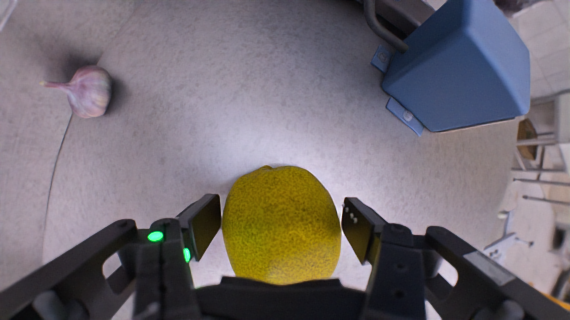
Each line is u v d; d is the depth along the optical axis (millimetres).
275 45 146
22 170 90
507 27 52
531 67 589
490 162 163
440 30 74
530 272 1175
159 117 142
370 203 152
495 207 165
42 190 120
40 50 69
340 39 149
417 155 155
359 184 151
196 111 144
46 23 62
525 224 1119
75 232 136
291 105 148
